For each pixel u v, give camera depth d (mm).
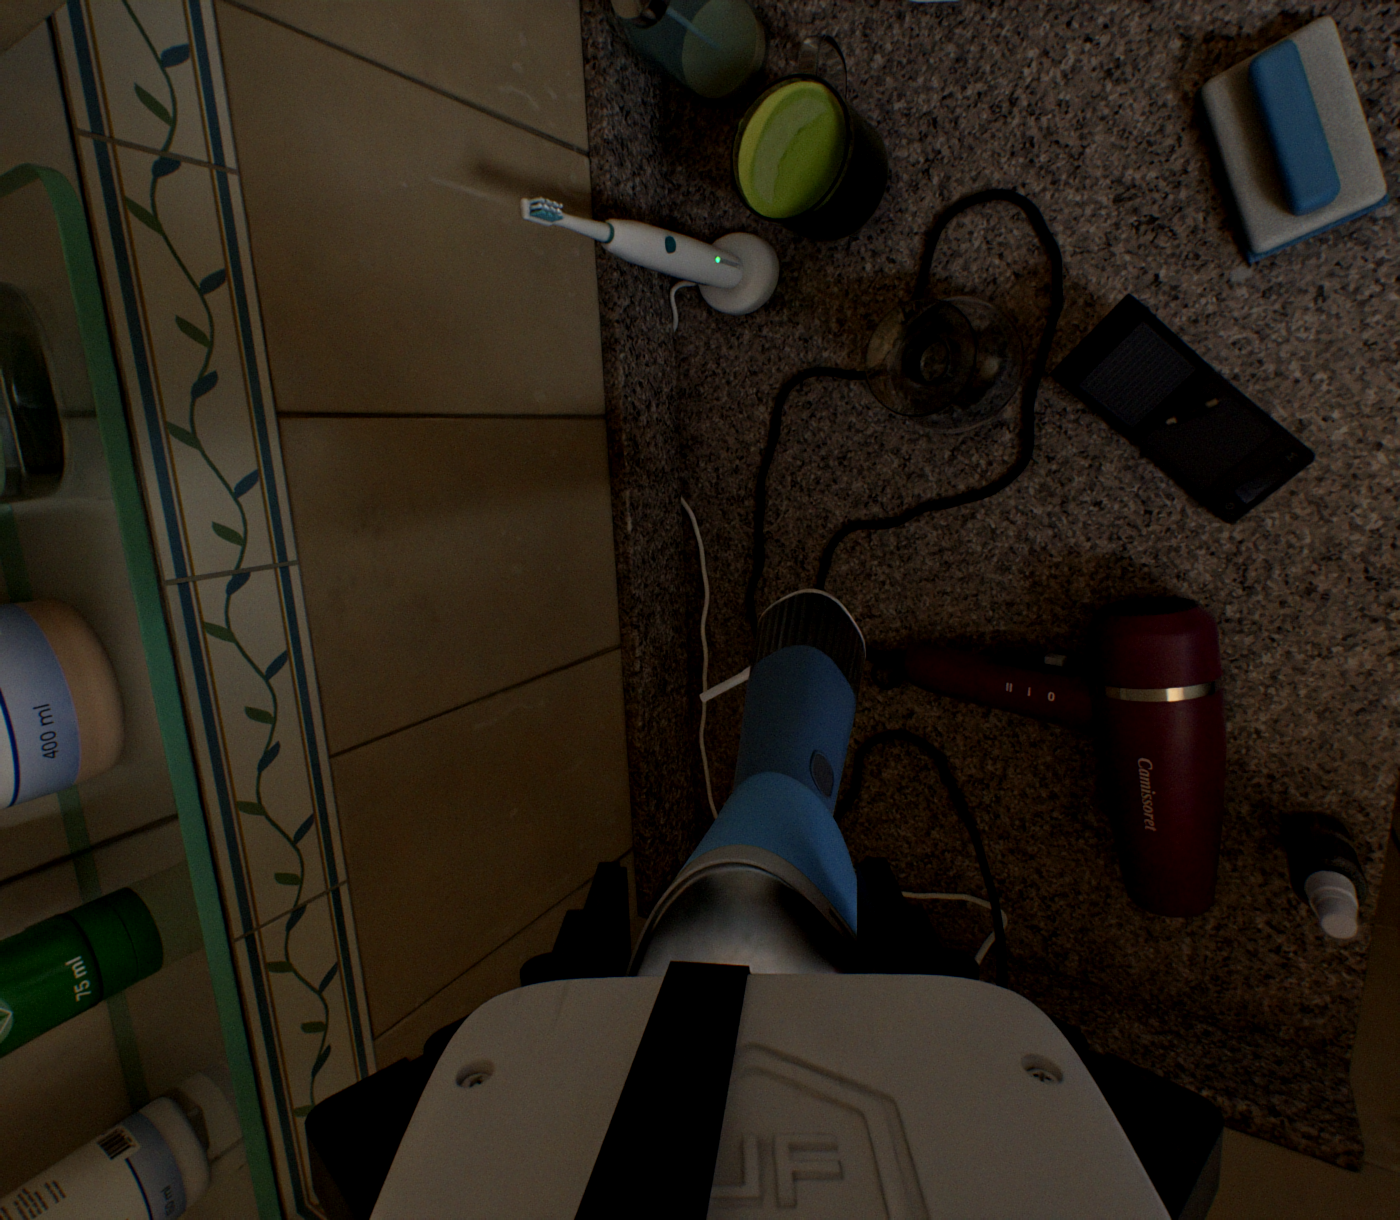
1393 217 444
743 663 743
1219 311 495
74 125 345
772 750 293
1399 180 439
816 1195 93
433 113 499
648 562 703
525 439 591
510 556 588
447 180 512
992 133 541
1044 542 578
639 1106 101
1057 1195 92
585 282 631
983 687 586
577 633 660
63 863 366
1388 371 458
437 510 528
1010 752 624
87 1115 382
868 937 190
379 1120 134
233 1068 314
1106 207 515
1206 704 488
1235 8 461
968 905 671
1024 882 640
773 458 682
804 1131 102
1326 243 461
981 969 645
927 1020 122
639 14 524
